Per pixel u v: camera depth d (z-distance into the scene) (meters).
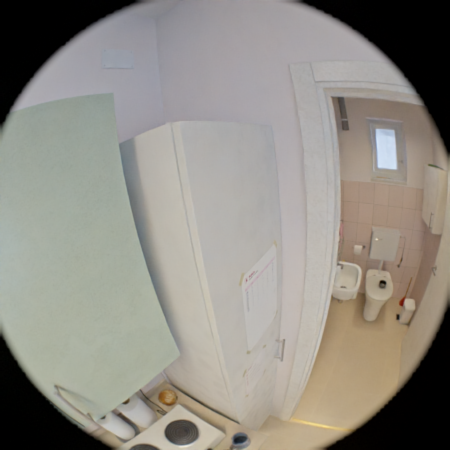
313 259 0.654
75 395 0.274
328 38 0.353
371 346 1.632
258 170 0.535
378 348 1.563
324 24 0.330
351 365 1.525
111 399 0.350
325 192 0.559
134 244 0.412
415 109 1.259
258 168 0.534
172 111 0.778
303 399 1.359
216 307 0.449
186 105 0.730
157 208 0.419
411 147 1.498
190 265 0.422
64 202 0.285
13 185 0.202
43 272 0.259
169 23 0.590
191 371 0.683
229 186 0.441
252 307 0.589
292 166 0.602
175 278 0.473
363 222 2.208
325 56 0.393
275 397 1.120
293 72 0.464
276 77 0.509
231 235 0.465
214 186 0.402
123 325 0.396
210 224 0.405
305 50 0.416
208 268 0.413
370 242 2.219
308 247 0.652
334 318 2.216
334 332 2.016
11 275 0.206
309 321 0.744
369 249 2.252
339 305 2.394
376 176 2.050
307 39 0.391
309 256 0.660
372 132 1.871
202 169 0.371
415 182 1.607
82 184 0.309
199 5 0.484
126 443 0.493
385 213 1.986
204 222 0.391
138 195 0.445
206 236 0.399
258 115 0.597
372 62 0.310
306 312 0.739
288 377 0.960
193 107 0.717
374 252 2.103
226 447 0.550
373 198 2.033
